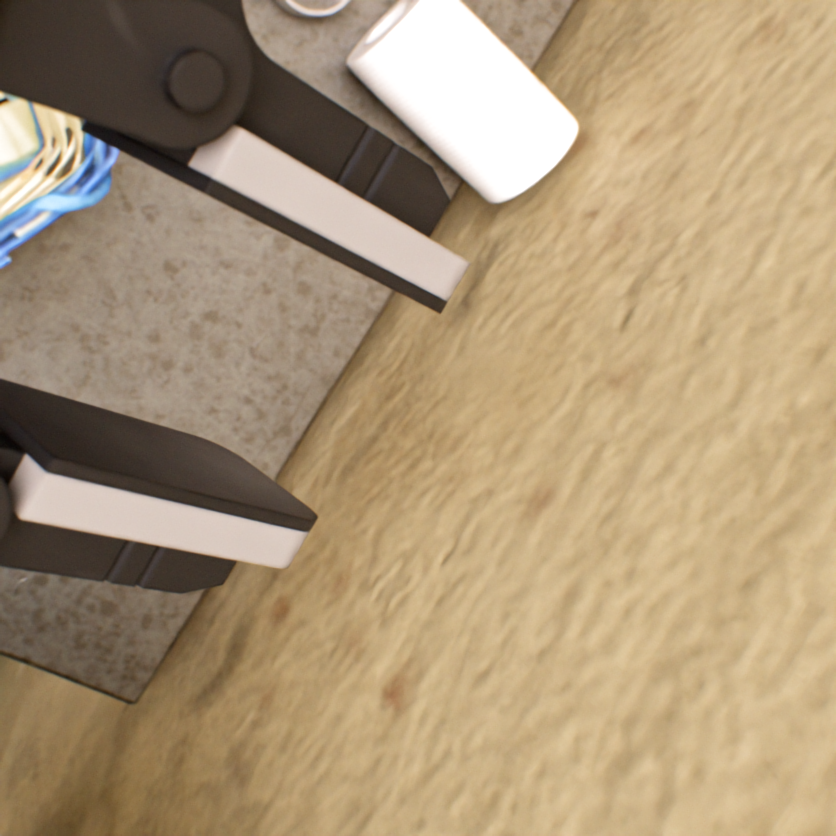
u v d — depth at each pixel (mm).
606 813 243
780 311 282
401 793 310
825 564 229
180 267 424
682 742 236
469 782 288
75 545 114
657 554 273
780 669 225
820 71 323
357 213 112
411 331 476
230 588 495
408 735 321
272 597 452
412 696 330
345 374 515
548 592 302
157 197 416
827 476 241
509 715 288
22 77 84
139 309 422
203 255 426
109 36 87
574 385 345
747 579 245
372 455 443
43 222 287
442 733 308
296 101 106
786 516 245
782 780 211
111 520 110
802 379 263
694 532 266
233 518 121
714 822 219
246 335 437
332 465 472
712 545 259
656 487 287
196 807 410
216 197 101
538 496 330
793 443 255
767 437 263
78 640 439
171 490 113
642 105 406
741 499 259
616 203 384
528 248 423
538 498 329
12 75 84
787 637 228
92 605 438
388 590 375
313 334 445
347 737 348
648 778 239
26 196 326
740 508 258
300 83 106
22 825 562
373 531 408
